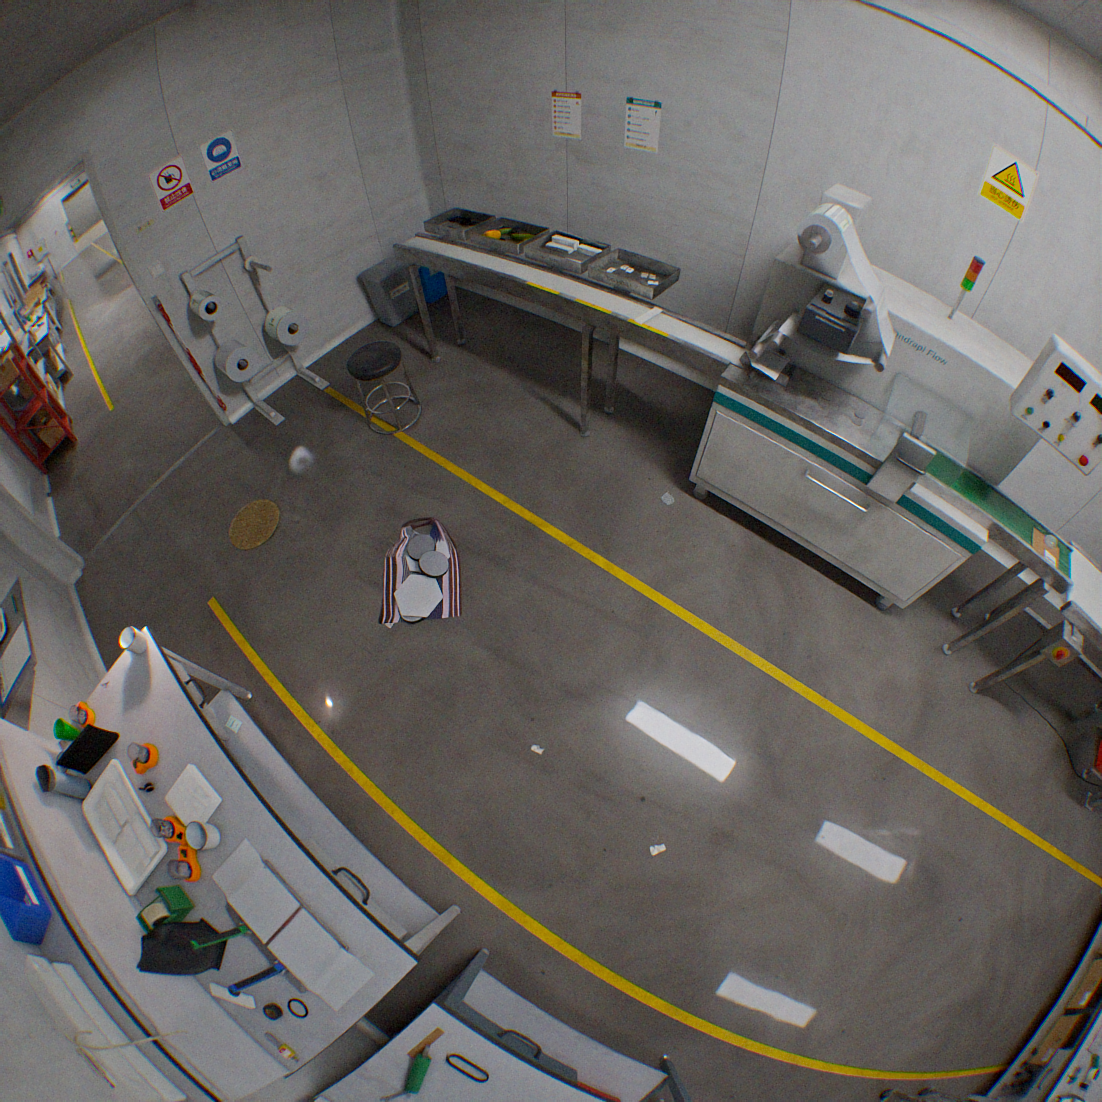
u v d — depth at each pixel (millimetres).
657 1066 1155
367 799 1777
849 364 1712
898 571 1896
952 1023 935
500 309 3545
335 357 3305
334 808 1749
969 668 1983
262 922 914
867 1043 1042
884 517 1763
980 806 1604
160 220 1750
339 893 995
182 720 1217
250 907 932
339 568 2357
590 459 2702
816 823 1683
